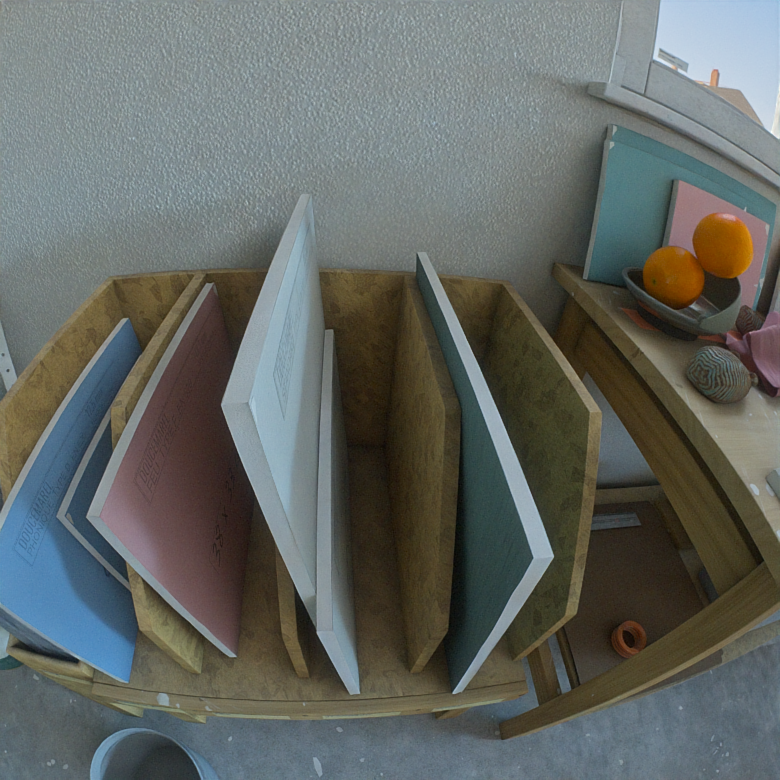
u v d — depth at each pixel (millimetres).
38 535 321
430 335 433
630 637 674
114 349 493
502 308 570
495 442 269
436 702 466
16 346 553
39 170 370
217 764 657
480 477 305
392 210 506
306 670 445
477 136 441
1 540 267
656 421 429
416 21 330
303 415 324
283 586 348
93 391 442
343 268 546
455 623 435
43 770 514
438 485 367
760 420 331
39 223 425
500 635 303
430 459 398
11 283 474
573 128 430
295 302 309
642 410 453
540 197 502
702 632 313
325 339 559
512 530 239
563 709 543
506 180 484
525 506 232
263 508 220
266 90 377
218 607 446
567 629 686
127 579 460
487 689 481
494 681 490
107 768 504
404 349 547
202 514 438
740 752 653
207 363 487
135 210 453
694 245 388
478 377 319
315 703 451
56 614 324
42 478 339
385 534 646
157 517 333
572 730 768
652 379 376
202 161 426
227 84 362
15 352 561
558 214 520
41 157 358
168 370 376
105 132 366
